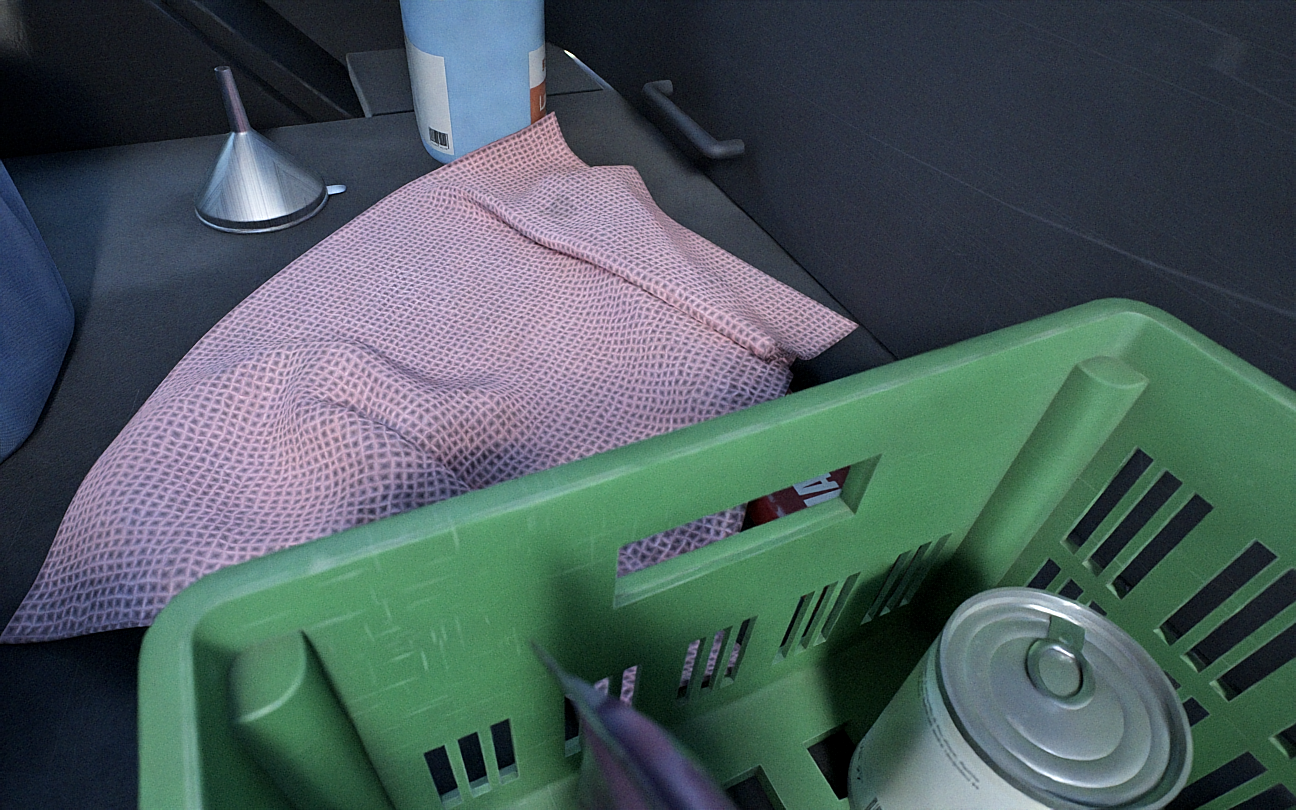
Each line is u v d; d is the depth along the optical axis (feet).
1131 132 1.108
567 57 3.076
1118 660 0.778
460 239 2.001
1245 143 0.977
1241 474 0.734
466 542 0.549
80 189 2.105
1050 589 0.989
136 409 1.491
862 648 1.151
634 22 2.527
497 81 2.132
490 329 1.727
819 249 1.894
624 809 0.329
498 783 0.900
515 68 2.126
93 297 1.748
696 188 2.298
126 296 1.758
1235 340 1.045
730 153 2.043
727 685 1.020
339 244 1.953
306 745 0.543
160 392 1.495
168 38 2.187
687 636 0.844
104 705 1.061
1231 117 0.985
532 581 0.624
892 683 1.113
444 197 2.112
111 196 2.086
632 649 0.803
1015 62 1.257
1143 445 0.818
